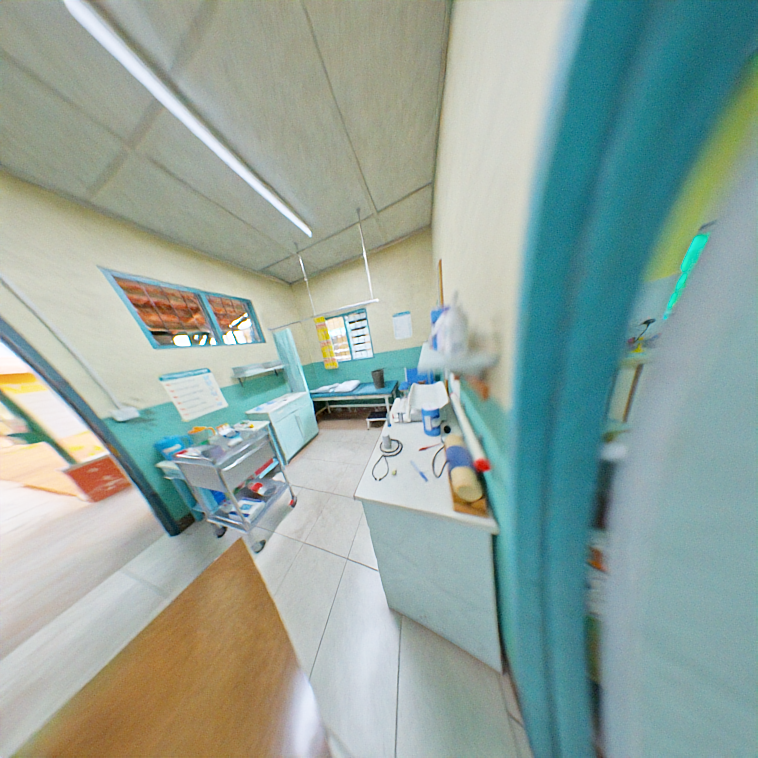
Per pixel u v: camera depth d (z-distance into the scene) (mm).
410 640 829
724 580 289
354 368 3145
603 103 218
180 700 605
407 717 710
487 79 430
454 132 738
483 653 752
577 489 346
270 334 2561
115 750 584
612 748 496
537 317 282
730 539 271
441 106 1058
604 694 467
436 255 1711
